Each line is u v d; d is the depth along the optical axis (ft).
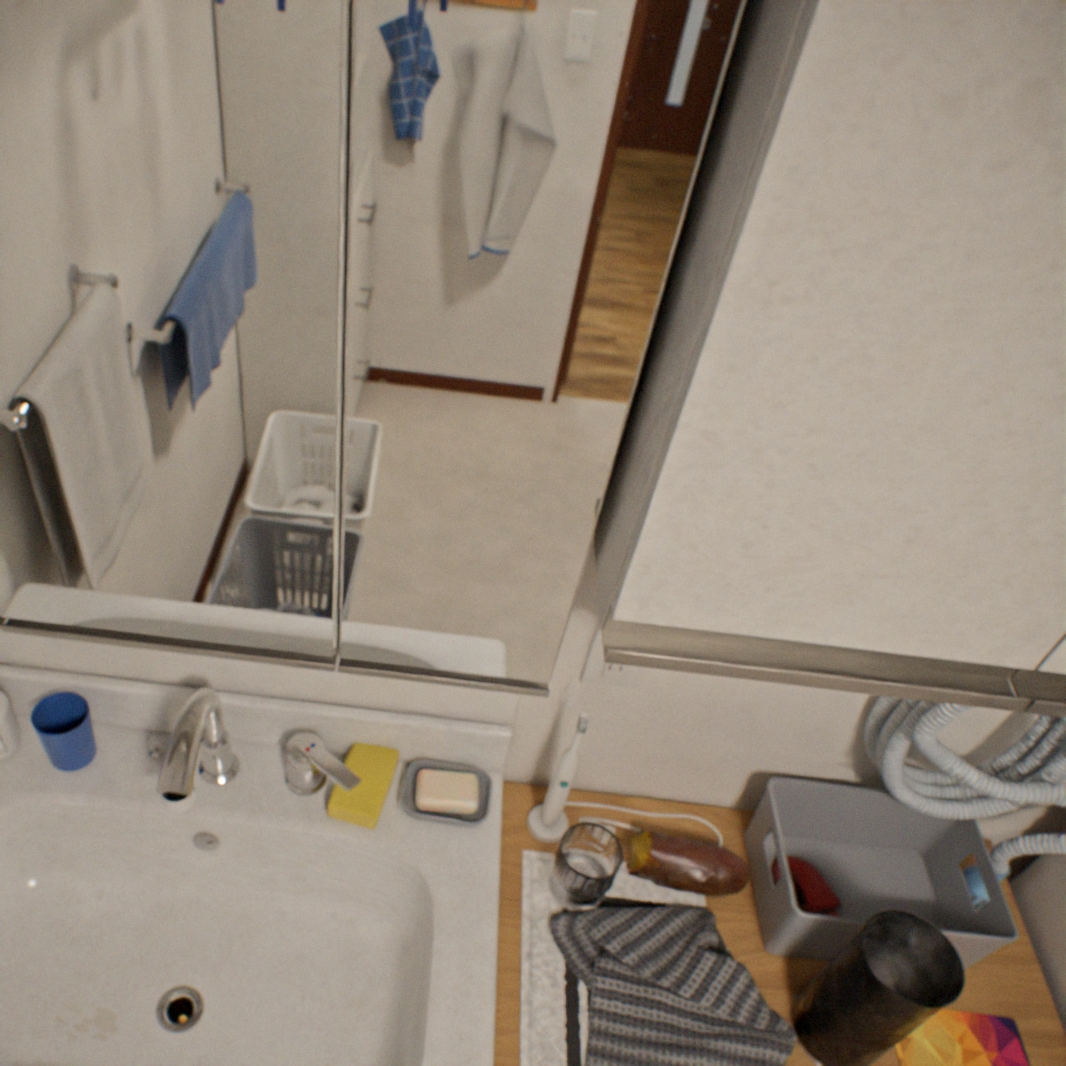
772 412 1.852
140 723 4.017
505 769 4.169
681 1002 3.476
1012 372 1.745
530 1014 3.461
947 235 1.576
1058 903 3.767
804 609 2.232
